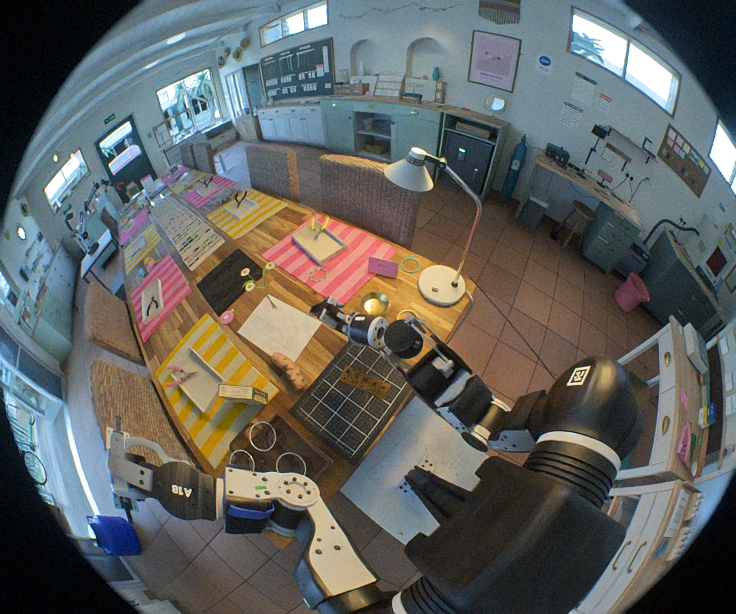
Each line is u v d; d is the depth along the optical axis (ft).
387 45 5.599
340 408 1.869
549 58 3.194
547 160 5.336
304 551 0.460
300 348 2.169
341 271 2.676
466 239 6.637
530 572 0.181
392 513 2.020
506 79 4.757
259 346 2.169
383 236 3.100
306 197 7.937
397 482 2.208
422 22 4.178
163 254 3.031
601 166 4.839
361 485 2.211
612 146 3.999
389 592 0.393
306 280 2.606
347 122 8.381
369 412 1.855
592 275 6.054
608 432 0.389
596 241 5.520
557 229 7.240
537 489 0.337
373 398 1.920
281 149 3.092
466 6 2.905
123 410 1.166
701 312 2.842
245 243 3.009
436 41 4.948
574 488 0.330
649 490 1.011
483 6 2.612
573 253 6.582
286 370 1.953
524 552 0.217
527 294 5.567
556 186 6.651
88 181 5.708
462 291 2.456
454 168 7.582
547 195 6.596
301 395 1.927
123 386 1.369
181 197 4.218
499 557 0.235
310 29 5.623
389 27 4.802
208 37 4.517
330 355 2.137
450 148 7.052
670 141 1.937
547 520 0.248
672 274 3.595
